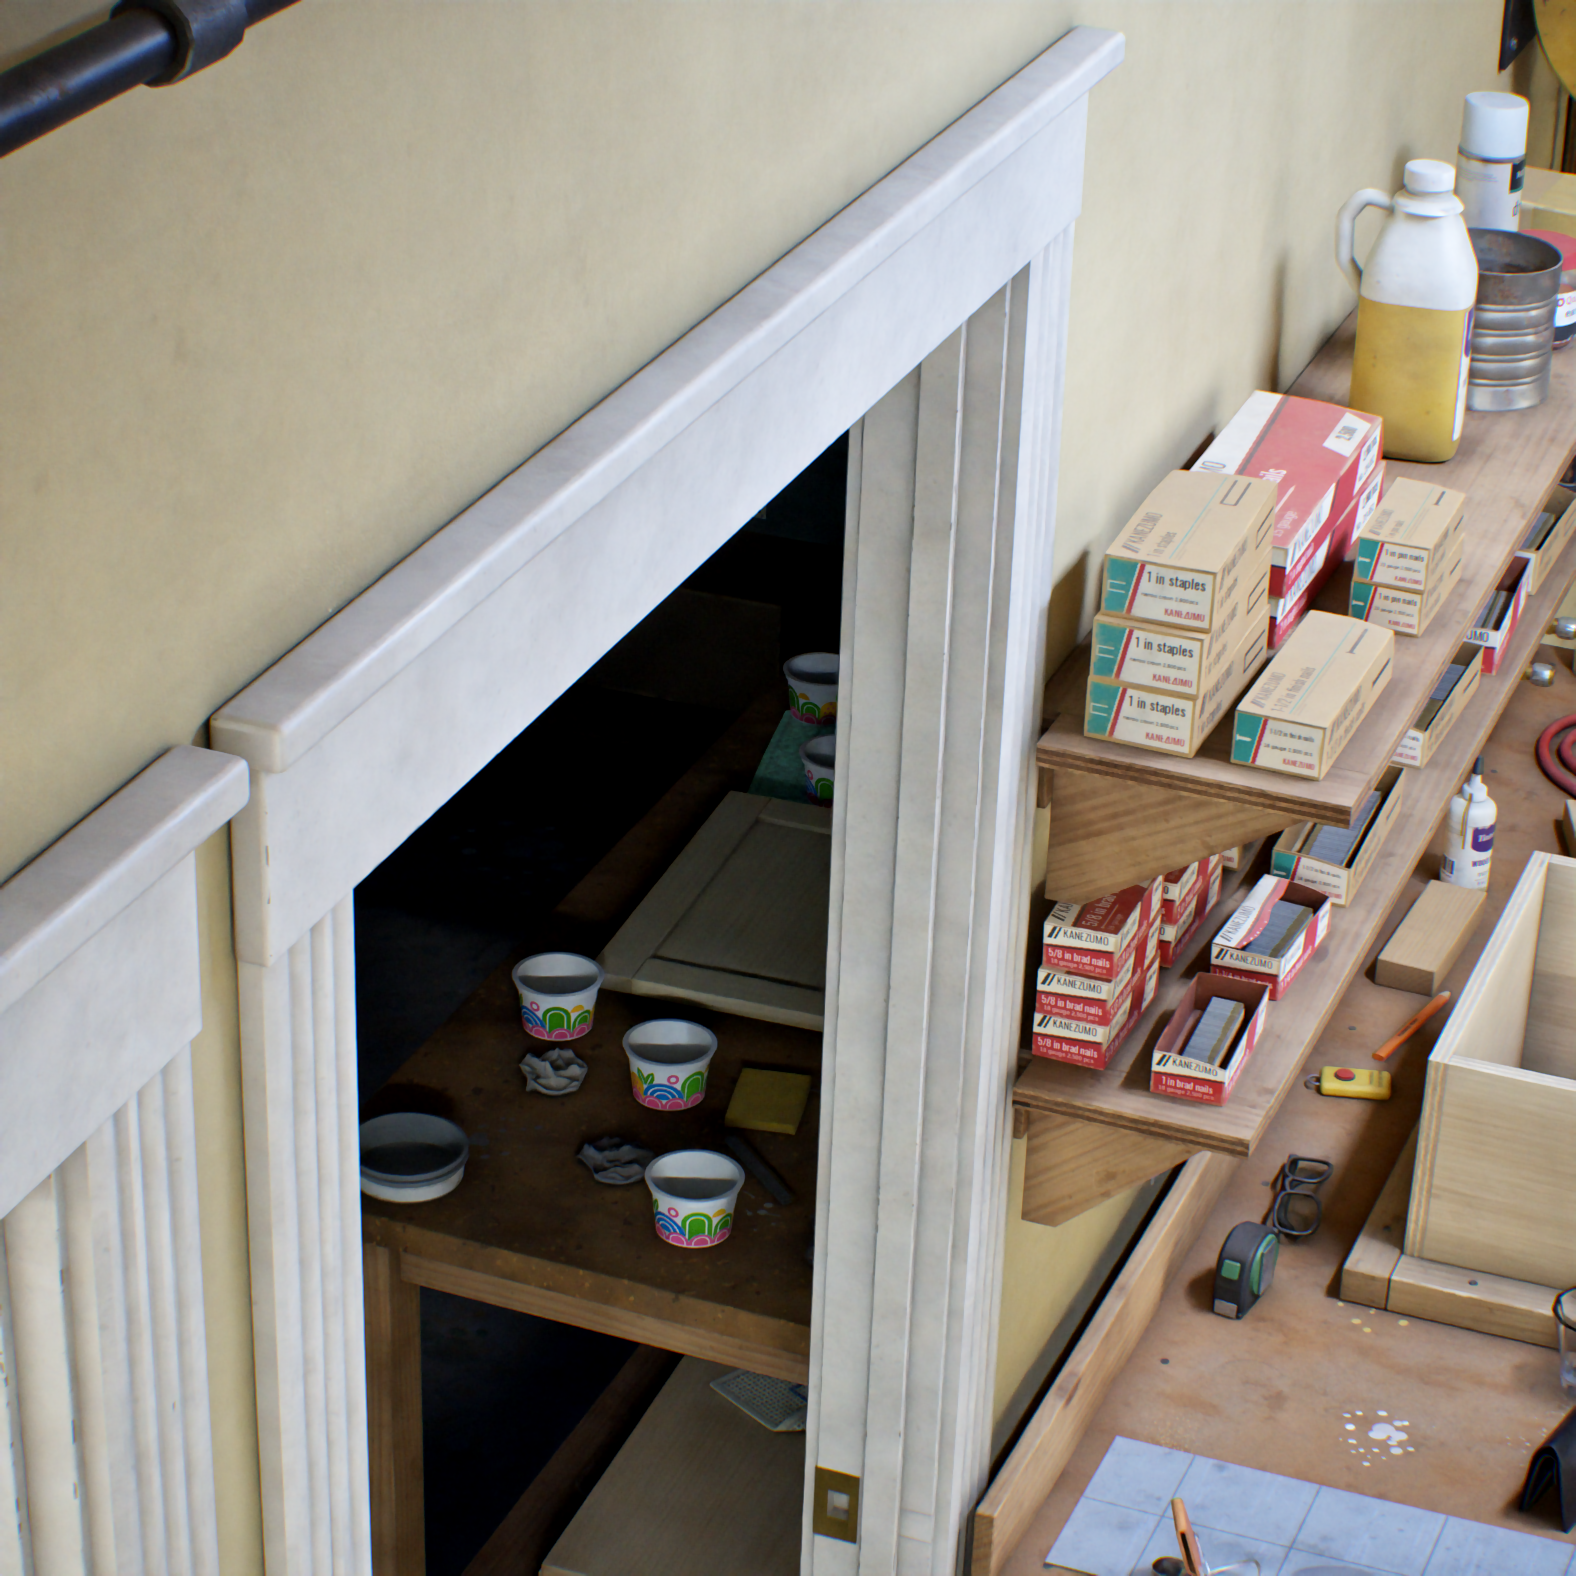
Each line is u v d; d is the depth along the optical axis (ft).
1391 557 10.400
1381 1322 12.152
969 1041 10.116
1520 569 13.090
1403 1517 11.263
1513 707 16.073
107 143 5.268
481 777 21.563
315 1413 6.616
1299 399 11.173
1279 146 11.384
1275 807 9.673
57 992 5.479
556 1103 13.325
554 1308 12.774
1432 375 11.425
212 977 6.072
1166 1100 10.256
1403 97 12.846
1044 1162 10.640
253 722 5.853
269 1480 6.581
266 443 5.887
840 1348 10.647
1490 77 14.182
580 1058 13.589
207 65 4.998
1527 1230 12.084
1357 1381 11.870
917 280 8.357
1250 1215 12.671
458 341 6.447
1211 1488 11.368
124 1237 5.854
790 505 19.544
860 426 9.499
